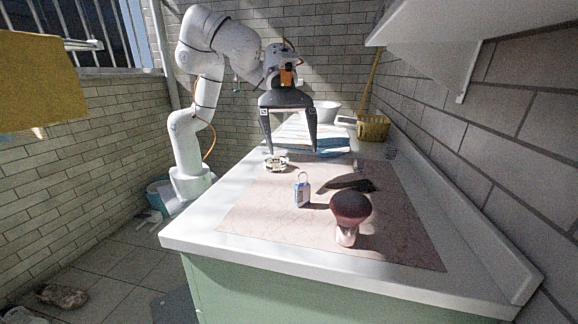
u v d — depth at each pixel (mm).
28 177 1134
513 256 249
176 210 669
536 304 232
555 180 226
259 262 322
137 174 1776
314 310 354
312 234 353
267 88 580
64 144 1273
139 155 1777
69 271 1305
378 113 1171
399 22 234
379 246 328
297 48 1635
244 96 1890
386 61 1178
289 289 348
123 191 1670
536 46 264
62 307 1084
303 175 553
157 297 1153
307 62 1657
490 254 283
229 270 367
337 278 296
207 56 585
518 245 261
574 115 214
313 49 1611
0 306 1078
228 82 1875
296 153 701
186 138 667
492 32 294
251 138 2040
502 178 297
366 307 322
